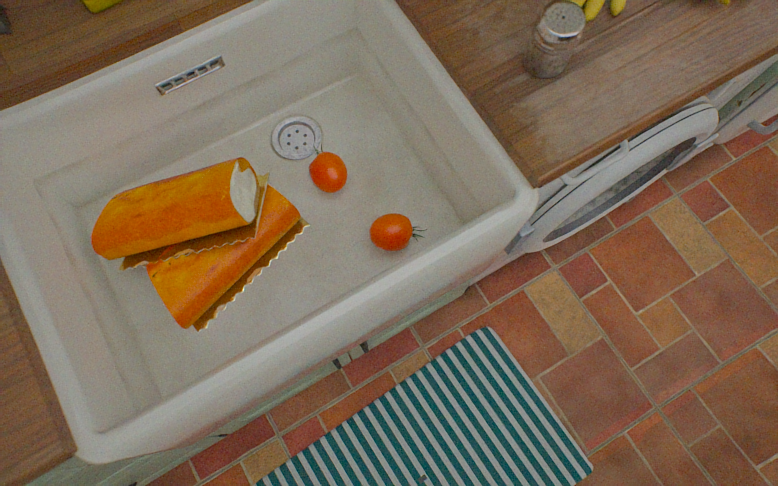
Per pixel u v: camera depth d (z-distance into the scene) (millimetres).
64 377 571
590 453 1384
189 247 764
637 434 1396
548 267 1532
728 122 1267
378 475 1357
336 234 854
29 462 522
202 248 751
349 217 863
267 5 722
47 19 677
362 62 906
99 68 683
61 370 573
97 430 562
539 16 593
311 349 622
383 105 919
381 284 602
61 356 581
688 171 1626
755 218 1581
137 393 702
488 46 672
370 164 892
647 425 1403
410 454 1372
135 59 691
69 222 802
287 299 821
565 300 1503
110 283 823
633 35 676
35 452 524
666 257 1543
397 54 753
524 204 633
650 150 897
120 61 690
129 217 747
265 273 833
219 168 733
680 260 1540
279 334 589
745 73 952
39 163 739
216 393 570
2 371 547
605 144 635
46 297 611
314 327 587
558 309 1495
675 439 1394
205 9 691
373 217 863
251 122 908
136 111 750
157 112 773
